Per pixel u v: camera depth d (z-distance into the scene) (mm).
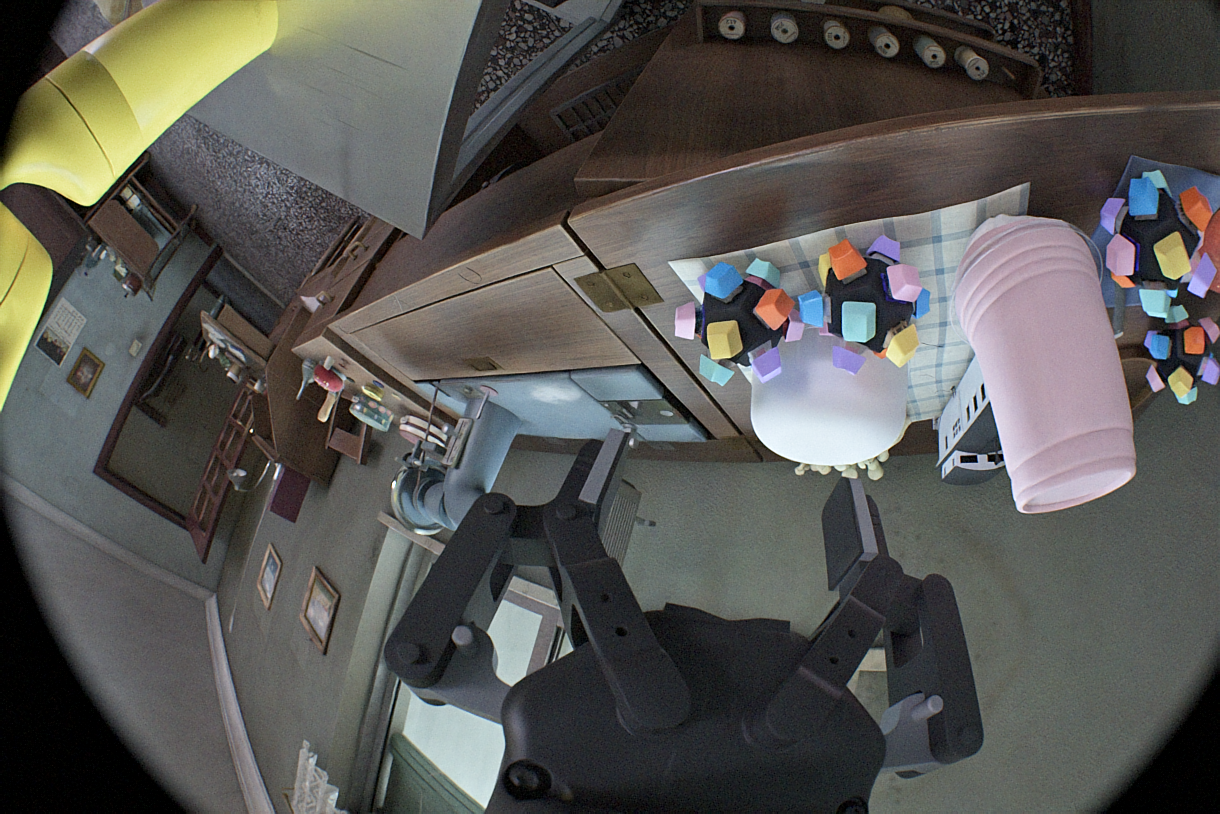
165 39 102
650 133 308
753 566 548
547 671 68
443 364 564
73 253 988
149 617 901
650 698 58
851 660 68
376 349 600
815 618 456
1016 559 348
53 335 911
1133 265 122
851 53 396
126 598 848
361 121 274
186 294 1955
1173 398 279
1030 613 293
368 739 676
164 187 1699
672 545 632
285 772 538
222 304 3151
